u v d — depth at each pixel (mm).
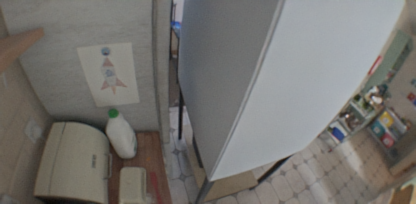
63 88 488
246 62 315
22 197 256
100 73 521
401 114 1964
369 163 1872
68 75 466
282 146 662
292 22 229
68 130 498
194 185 1436
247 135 453
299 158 1856
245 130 427
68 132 492
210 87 537
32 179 340
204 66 580
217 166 560
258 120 412
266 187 1513
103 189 480
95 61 483
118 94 616
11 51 178
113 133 521
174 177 1462
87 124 574
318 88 411
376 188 1488
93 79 524
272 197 1428
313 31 255
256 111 378
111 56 497
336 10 231
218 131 501
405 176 1086
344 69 395
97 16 388
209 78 539
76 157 449
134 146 658
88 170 458
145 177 592
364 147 2160
